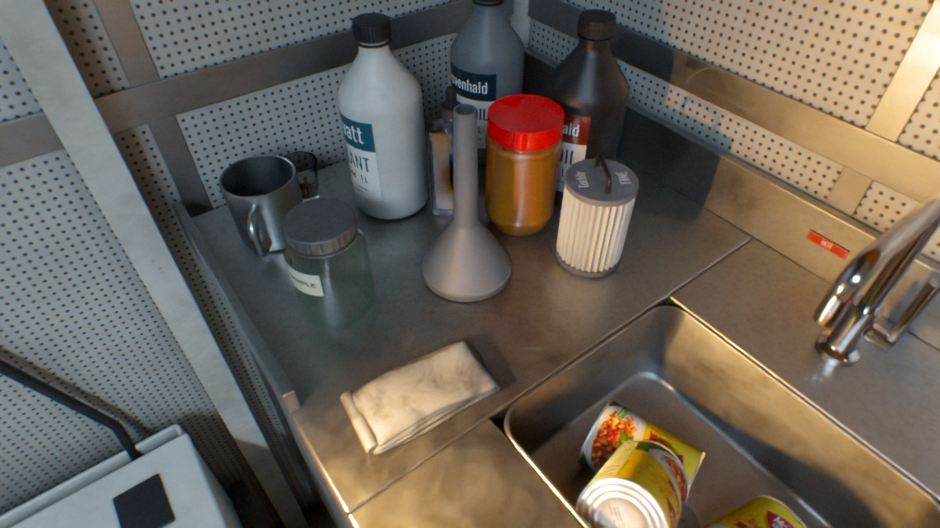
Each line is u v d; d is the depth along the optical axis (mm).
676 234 703
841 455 524
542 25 864
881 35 516
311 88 747
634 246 687
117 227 638
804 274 654
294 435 1047
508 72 713
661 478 482
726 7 621
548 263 665
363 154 653
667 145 746
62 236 662
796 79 593
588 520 474
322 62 732
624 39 746
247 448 995
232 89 681
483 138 770
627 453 517
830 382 548
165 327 819
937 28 479
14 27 487
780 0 573
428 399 509
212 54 649
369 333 590
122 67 602
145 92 625
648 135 765
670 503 464
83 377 783
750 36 613
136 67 608
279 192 628
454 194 576
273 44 685
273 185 703
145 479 799
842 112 570
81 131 562
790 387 546
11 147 579
